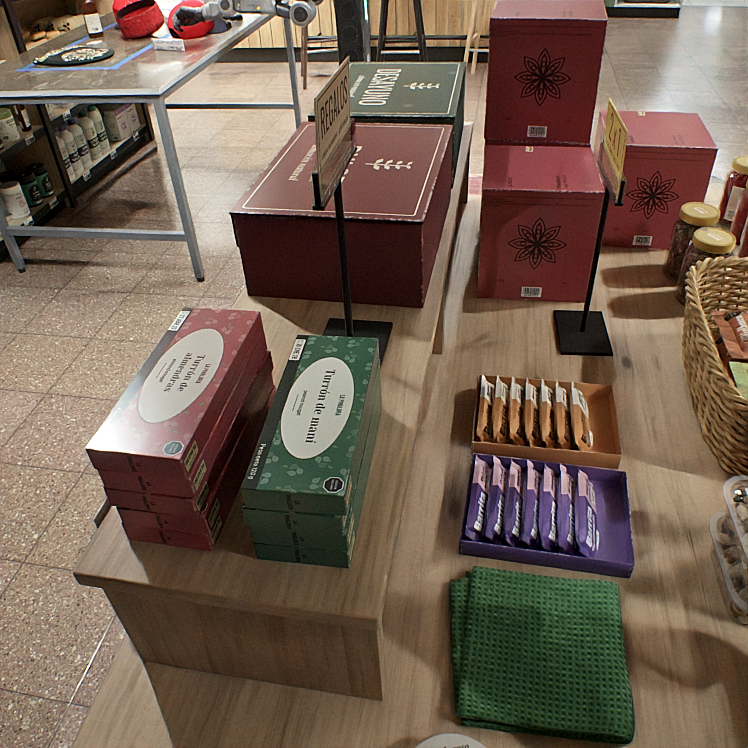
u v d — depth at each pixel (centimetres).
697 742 55.0
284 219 74.8
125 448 47.3
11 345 243.5
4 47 287.9
